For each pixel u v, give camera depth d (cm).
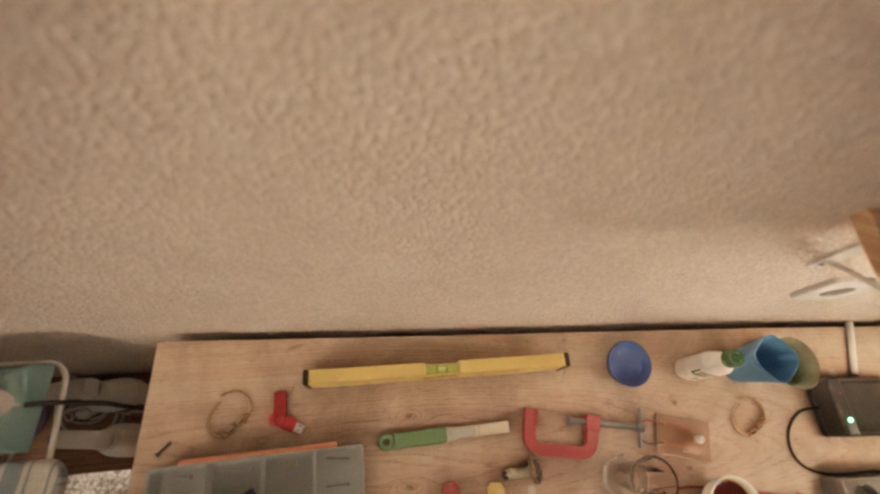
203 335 75.2
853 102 29.0
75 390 76.9
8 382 62.7
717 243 49.8
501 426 72.1
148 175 32.1
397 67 24.2
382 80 25.0
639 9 21.7
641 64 24.9
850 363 85.6
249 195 35.3
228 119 27.2
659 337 82.7
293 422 68.1
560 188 37.0
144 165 31.0
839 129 31.6
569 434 74.1
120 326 67.4
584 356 79.4
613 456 73.7
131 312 61.4
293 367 71.9
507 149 31.6
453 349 76.6
